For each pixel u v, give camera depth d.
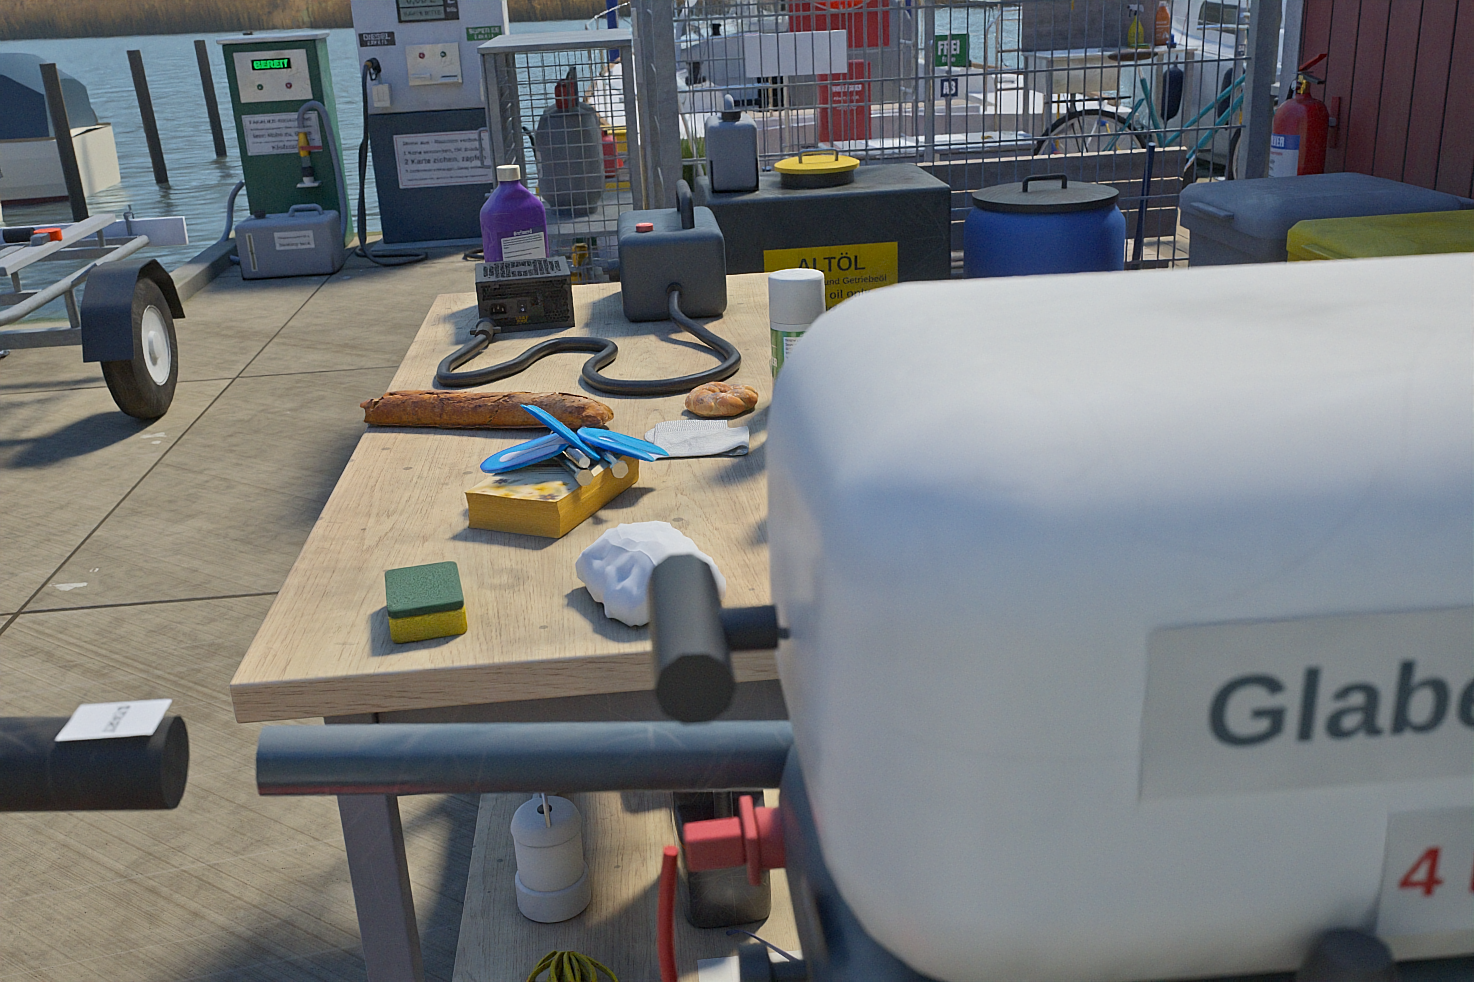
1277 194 3.164
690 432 1.690
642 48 6.582
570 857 1.852
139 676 3.165
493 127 4.436
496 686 1.160
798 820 0.551
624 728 0.634
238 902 2.355
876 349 0.446
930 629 0.357
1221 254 3.303
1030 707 0.357
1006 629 0.351
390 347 5.941
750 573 1.297
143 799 0.606
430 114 8.054
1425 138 3.493
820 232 3.728
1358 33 3.772
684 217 2.239
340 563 1.370
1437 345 0.402
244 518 4.084
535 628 1.210
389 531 1.444
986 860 0.373
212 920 2.312
